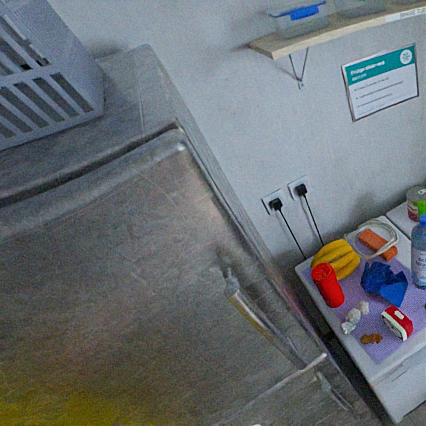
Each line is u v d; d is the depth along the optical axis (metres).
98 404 0.388
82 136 0.300
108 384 0.378
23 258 0.235
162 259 0.324
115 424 0.434
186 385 0.486
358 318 1.095
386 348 1.057
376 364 1.033
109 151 0.269
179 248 0.331
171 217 0.301
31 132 0.307
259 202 1.134
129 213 0.268
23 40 0.426
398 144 1.341
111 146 0.270
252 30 0.722
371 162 1.326
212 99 0.787
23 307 0.258
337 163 1.229
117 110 0.336
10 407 0.315
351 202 1.417
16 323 0.263
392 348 1.055
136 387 0.415
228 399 0.589
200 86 0.743
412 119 1.285
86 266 0.270
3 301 0.247
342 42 0.888
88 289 0.285
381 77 1.055
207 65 0.718
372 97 1.097
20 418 0.331
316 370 0.724
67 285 0.269
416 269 1.074
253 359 0.555
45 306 0.269
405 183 1.536
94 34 0.568
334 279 1.055
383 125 1.225
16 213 0.225
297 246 1.400
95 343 0.328
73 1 0.532
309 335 0.616
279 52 0.637
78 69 0.347
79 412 0.376
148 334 0.373
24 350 0.283
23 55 0.274
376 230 1.353
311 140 1.090
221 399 0.575
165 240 0.313
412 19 0.950
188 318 0.403
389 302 1.152
